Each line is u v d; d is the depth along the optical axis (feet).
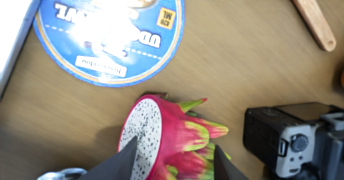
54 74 0.687
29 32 0.642
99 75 0.715
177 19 0.738
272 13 0.824
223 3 0.766
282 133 0.700
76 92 0.717
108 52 0.706
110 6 0.676
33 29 0.642
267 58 0.868
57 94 0.704
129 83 0.746
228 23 0.790
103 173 0.425
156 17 0.719
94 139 0.773
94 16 0.672
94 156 0.789
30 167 0.741
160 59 0.756
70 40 0.670
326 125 0.742
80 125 0.748
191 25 0.757
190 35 0.765
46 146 0.737
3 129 0.690
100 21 0.679
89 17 0.669
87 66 0.699
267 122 0.772
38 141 0.726
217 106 0.866
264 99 0.915
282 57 0.885
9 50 0.588
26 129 0.707
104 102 0.749
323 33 0.867
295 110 0.868
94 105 0.743
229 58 0.826
